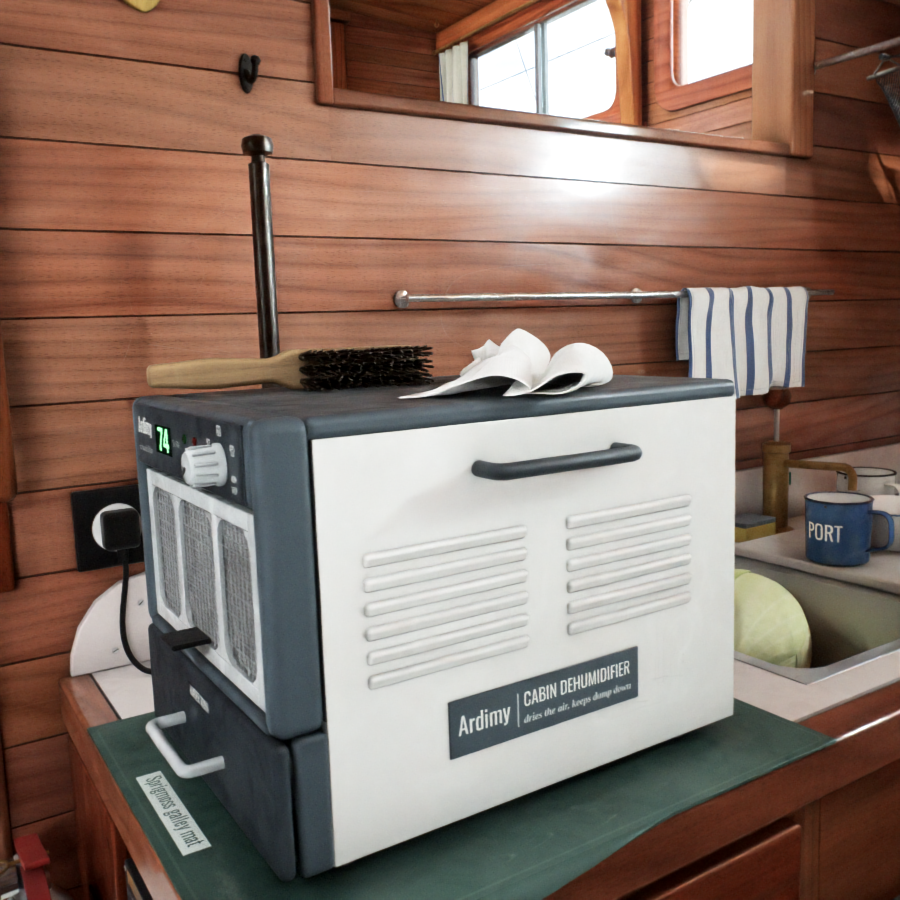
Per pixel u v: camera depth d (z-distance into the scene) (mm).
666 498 700
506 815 647
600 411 654
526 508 625
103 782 770
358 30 3489
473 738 616
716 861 699
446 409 582
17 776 939
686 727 736
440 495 586
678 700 728
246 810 594
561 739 663
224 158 998
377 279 1114
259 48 1008
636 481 680
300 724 544
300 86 1038
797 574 1230
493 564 611
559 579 648
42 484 927
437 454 582
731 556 748
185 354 995
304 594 537
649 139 1326
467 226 1178
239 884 577
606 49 2890
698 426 712
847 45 1570
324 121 1057
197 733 679
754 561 1303
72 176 916
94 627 954
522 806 658
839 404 1648
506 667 628
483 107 1164
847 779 764
